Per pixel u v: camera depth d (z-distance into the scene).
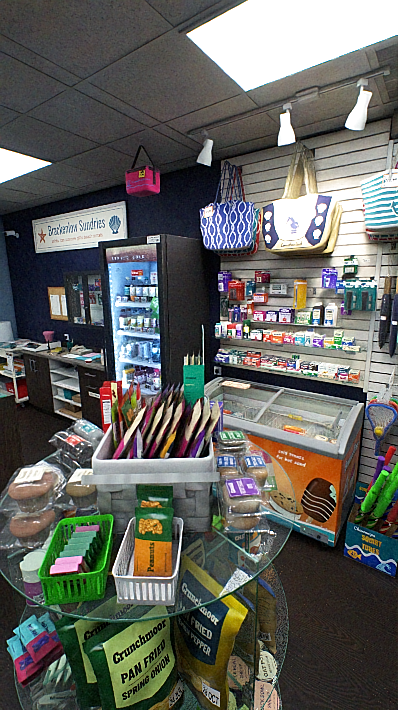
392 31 1.395
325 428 2.651
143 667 0.662
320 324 2.506
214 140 2.491
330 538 2.201
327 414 2.621
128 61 1.581
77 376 4.037
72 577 0.578
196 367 0.936
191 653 0.746
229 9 1.265
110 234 3.791
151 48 1.494
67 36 1.413
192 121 2.189
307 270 2.591
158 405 0.955
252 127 2.285
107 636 0.662
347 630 1.755
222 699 0.721
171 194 3.224
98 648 0.642
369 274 2.348
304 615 1.836
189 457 0.736
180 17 1.323
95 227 3.915
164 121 2.182
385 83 1.790
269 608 0.836
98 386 3.746
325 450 2.096
